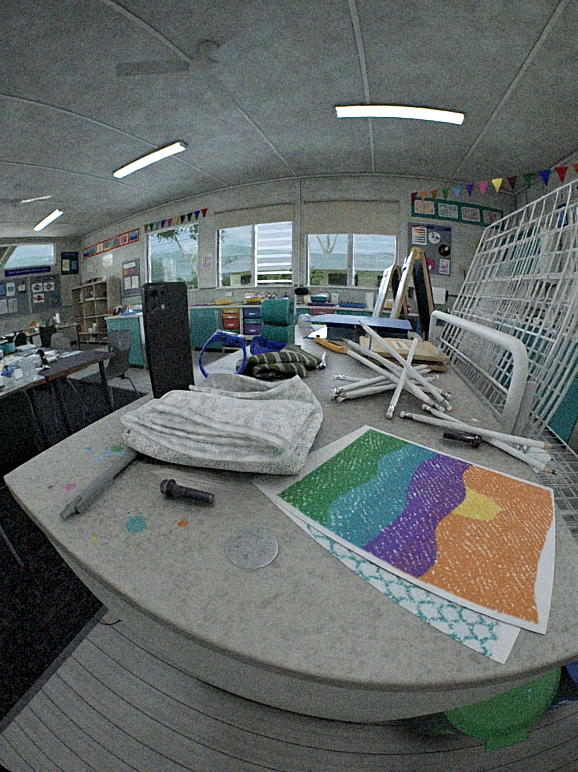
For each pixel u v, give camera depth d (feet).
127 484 0.604
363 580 0.389
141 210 14.004
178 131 6.217
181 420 0.723
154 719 0.808
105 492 0.559
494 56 1.676
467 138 5.610
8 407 1.974
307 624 0.311
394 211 10.739
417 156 7.916
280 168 10.387
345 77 3.949
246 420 0.676
